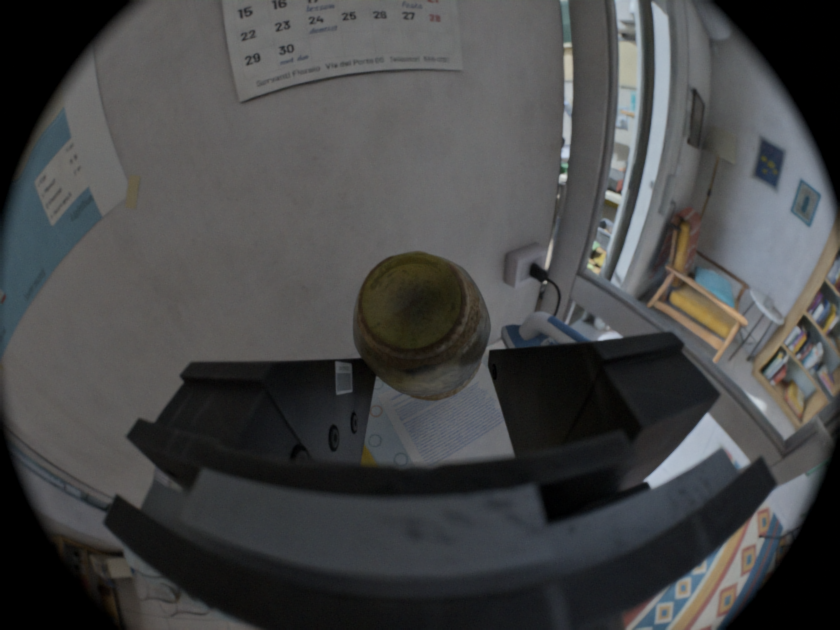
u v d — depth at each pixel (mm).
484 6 191
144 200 173
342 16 154
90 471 239
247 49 136
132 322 232
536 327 426
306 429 53
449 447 391
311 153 261
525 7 199
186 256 245
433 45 219
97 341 198
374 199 341
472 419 422
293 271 345
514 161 405
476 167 381
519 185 445
